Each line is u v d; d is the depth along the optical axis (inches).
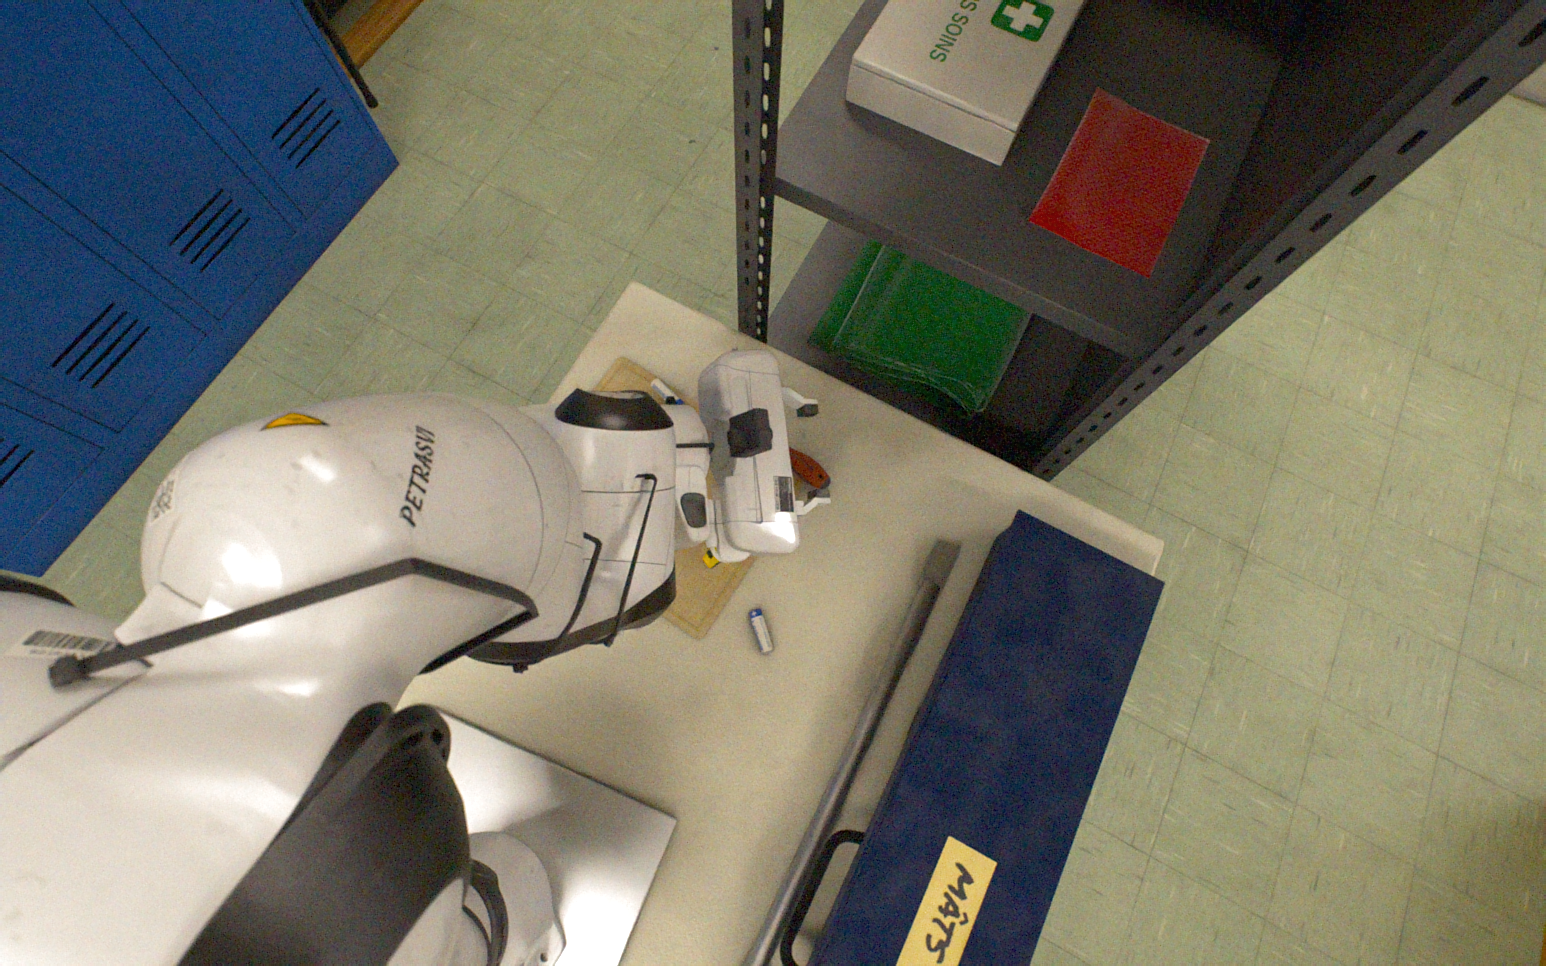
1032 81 32.67
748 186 34.44
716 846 31.29
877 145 34.43
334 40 72.65
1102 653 31.00
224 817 7.48
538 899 29.18
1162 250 32.83
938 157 34.27
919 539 35.73
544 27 84.46
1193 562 65.52
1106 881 57.27
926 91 32.65
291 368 70.19
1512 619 64.38
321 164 69.39
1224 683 62.21
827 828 30.87
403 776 8.56
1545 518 67.38
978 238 32.86
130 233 57.13
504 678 33.35
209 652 8.66
